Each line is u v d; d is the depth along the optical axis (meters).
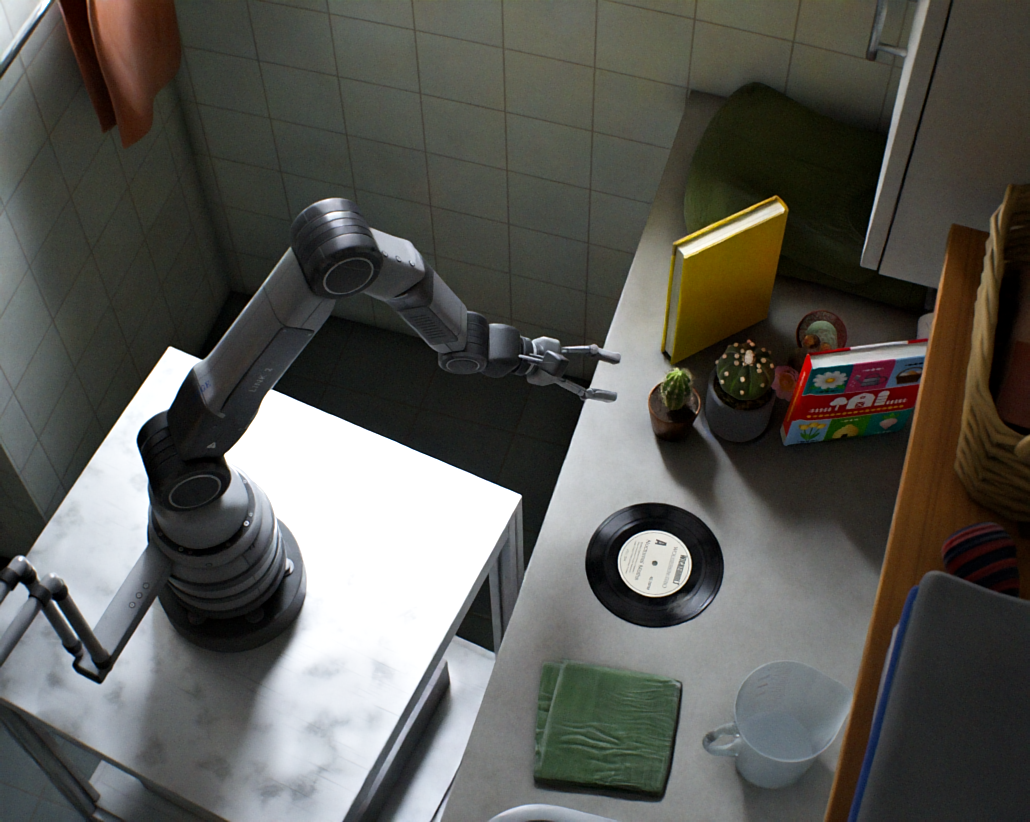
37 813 2.665
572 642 1.880
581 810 1.767
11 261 2.315
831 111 2.303
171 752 1.948
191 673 2.007
